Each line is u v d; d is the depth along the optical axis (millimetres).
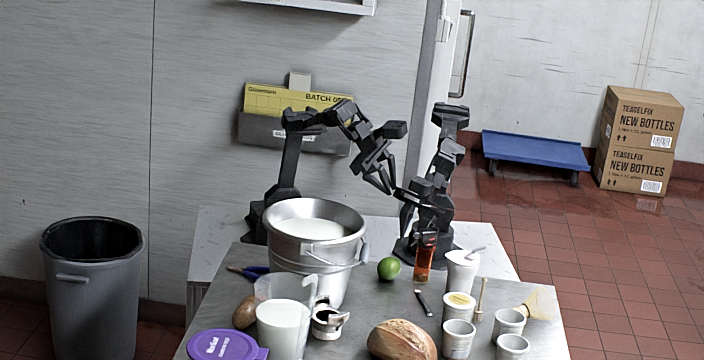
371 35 2880
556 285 4013
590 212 4850
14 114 3132
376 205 3107
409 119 2974
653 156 5089
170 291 3337
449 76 3269
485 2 5250
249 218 2662
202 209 2708
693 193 5294
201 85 3011
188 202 3185
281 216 1984
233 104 3024
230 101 3021
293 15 2884
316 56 2928
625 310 3853
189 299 2322
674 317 3831
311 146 2994
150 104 3059
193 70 2994
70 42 3004
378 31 2873
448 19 3006
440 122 2338
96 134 3125
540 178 5256
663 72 5279
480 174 5215
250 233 2570
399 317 1945
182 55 2978
